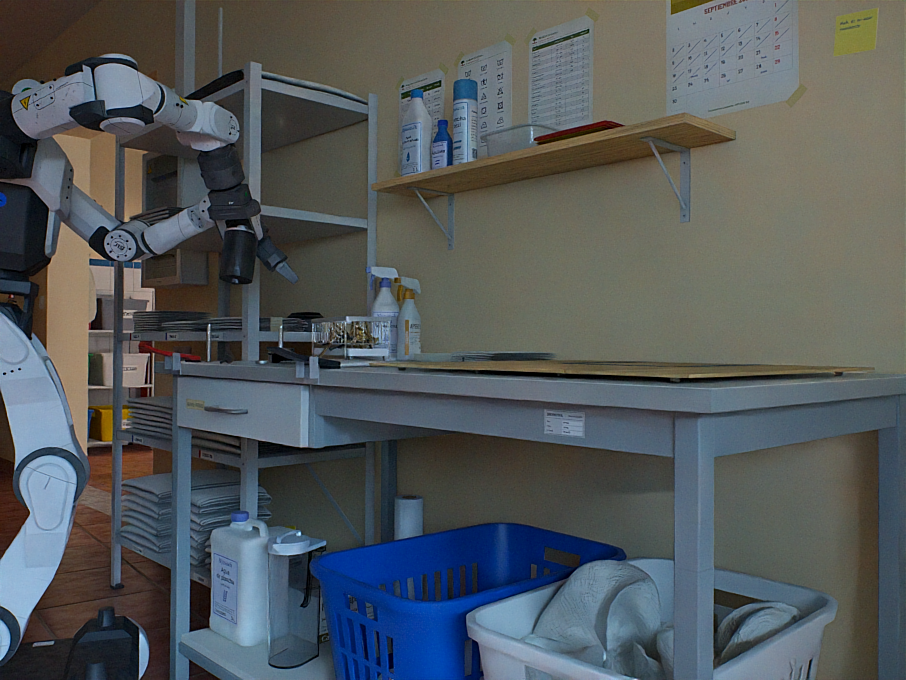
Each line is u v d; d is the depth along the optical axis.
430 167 2.304
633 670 1.429
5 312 1.745
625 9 1.930
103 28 4.404
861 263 1.533
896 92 1.492
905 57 1.482
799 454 1.615
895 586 1.401
